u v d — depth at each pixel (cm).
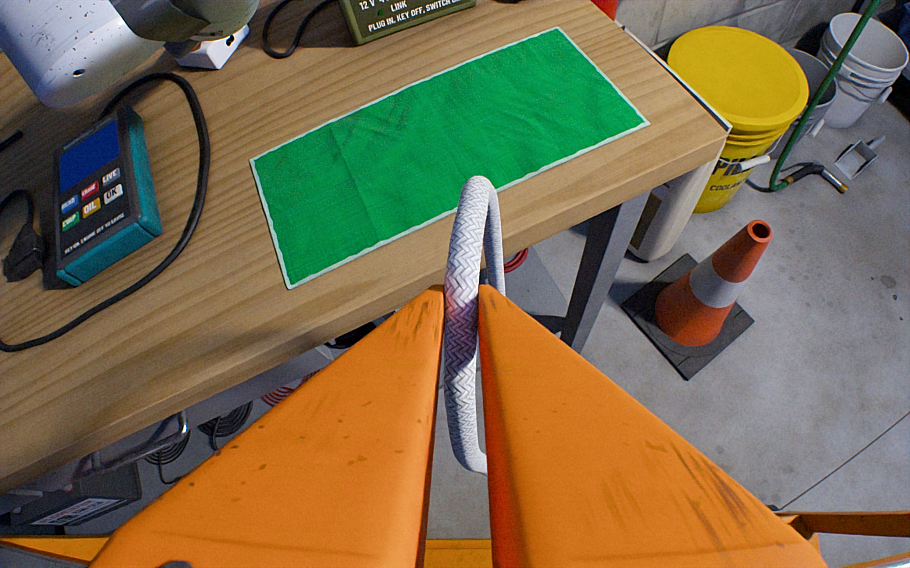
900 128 136.5
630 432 7.2
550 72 47.9
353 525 5.4
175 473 106.3
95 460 47.8
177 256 45.8
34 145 59.8
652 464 6.4
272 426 7.5
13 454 39.9
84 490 87.9
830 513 74.2
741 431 110.0
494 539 7.0
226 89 55.7
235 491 5.9
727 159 110.9
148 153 53.5
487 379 9.8
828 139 139.3
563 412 7.8
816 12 128.9
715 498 5.6
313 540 5.1
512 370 9.5
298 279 42.4
